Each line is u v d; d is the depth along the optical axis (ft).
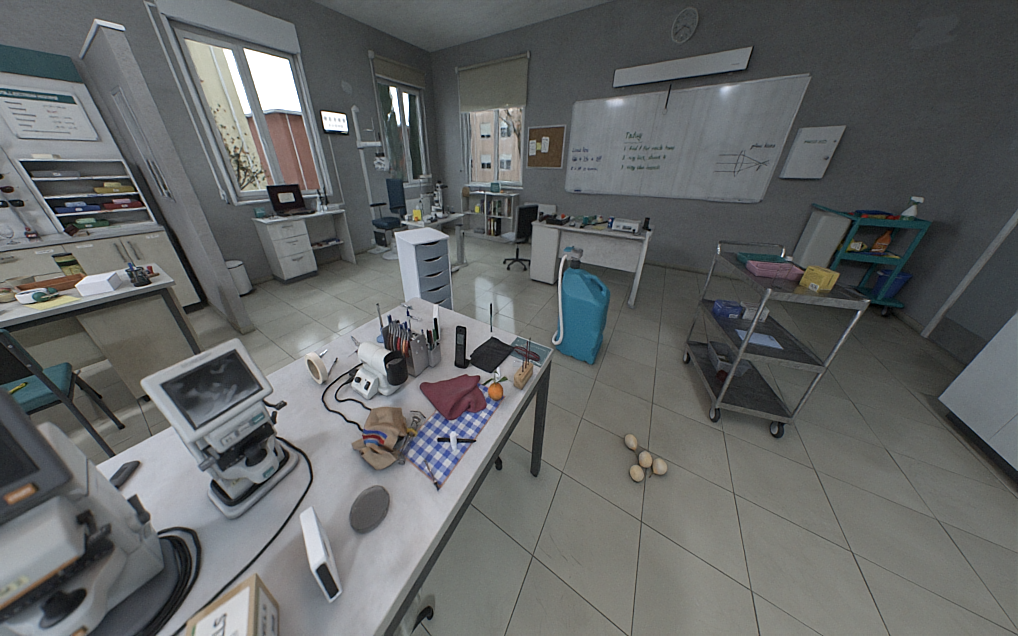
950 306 8.872
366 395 3.251
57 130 8.359
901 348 8.835
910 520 4.718
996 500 5.013
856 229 10.137
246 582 1.592
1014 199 8.001
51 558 1.343
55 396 4.796
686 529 4.551
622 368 7.979
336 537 2.111
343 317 10.538
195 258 9.609
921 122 9.603
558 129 15.979
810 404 6.851
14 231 8.171
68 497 1.511
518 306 11.306
